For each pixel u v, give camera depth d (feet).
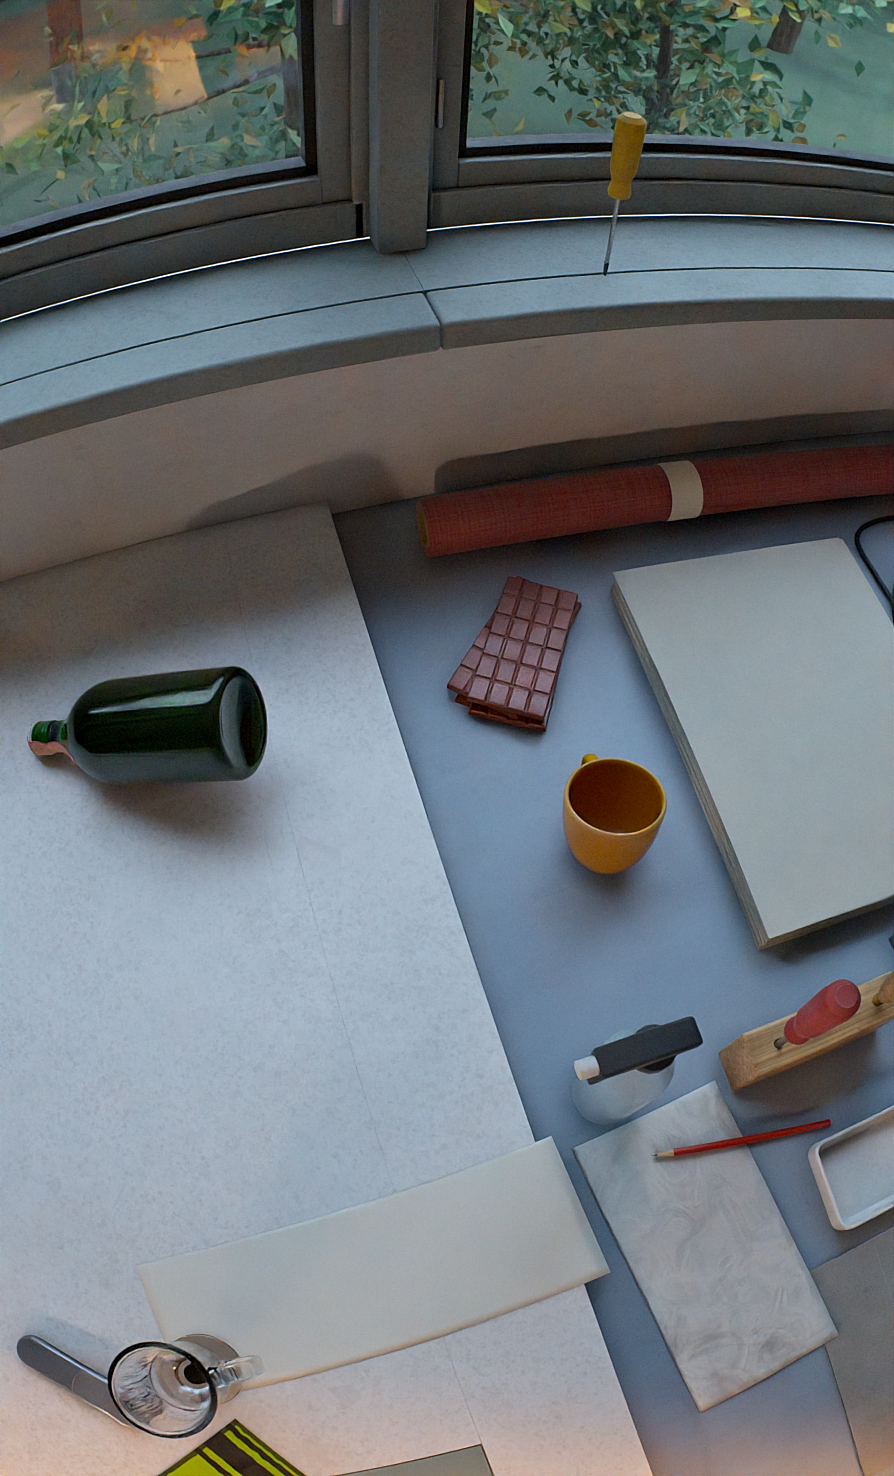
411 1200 2.307
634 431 3.672
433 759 3.071
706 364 3.439
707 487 3.483
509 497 3.362
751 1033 2.412
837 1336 2.145
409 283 2.843
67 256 2.692
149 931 2.655
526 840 2.941
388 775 2.943
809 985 2.722
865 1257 2.271
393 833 2.847
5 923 2.634
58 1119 2.352
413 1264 2.216
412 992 2.606
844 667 3.177
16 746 2.939
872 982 2.485
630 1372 2.128
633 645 3.327
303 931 2.682
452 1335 2.118
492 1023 2.569
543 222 3.101
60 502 3.090
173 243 2.769
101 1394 1.898
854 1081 2.565
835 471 3.580
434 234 3.020
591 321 2.860
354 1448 1.928
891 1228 2.317
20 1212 2.199
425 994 2.604
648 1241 2.325
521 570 3.476
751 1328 2.178
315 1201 2.295
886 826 2.869
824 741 3.020
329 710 3.051
